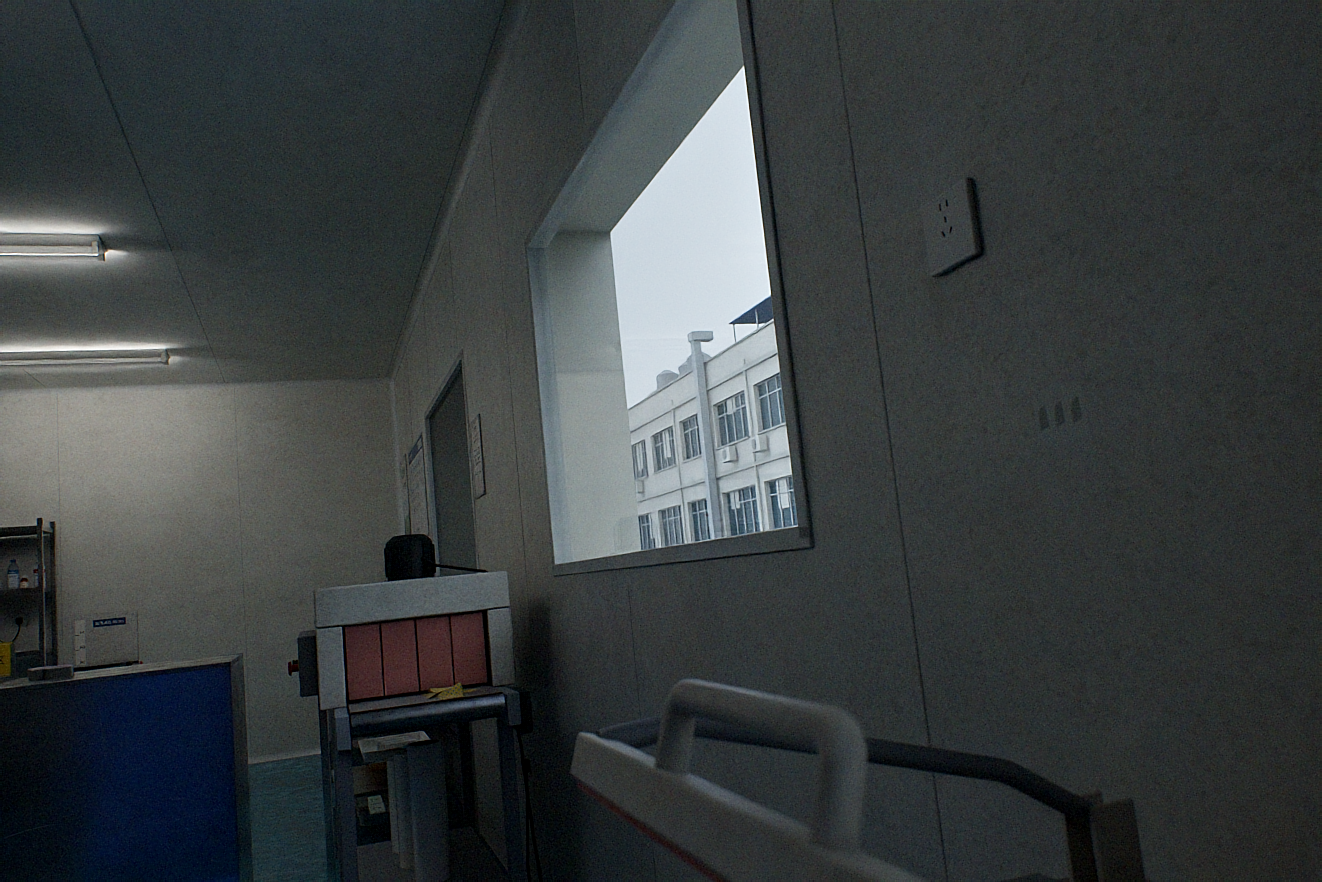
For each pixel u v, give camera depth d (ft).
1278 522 2.433
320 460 24.789
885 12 3.904
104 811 7.684
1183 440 2.684
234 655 9.127
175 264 15.805
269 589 23.961
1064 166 3.044
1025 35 3.175
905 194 3.841
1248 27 2.440
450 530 19.536
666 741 1.754
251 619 23.733
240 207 13.825
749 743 2.289
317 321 19.820
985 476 3.476
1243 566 2.531
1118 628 2.936
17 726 7.588
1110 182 2.877
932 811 3.885
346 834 8.768
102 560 22.921
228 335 20.180
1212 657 2.633
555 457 9.819
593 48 7.612
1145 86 2.742
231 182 12.990
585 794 9.045
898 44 3.833
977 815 3.618
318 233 15.096
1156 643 2.806
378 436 25.328
